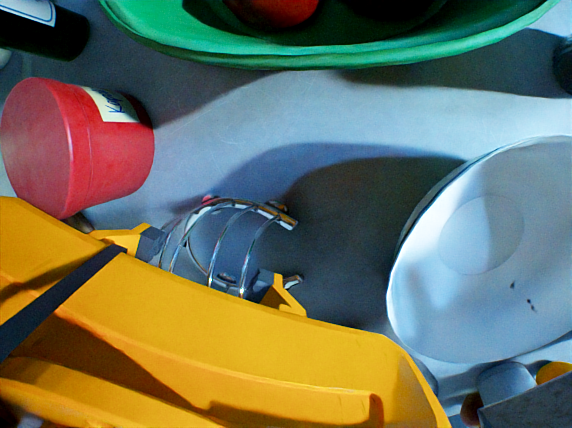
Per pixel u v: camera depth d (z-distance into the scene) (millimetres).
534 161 124
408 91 150
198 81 173
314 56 82
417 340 148
